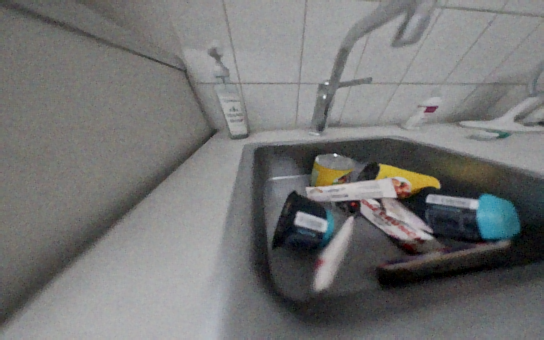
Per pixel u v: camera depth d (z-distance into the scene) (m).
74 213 0.090
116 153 0.121
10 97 0.073
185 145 0.232
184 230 0.094
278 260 0.168
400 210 0.175
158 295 0.063
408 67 0.320
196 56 0.251
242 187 0.136
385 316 0.059
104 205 0.107
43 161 0.080
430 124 0.434
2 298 0.063
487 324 0.053
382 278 0.139
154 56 0.183
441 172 0.231
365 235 0.197
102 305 0.060
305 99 0.340
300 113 0.366
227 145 0.263
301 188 0.300
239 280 0.067
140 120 0.151
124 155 0.128
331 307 0.097
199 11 0.212
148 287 0.066
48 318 0.057
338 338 0.050
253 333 0.052
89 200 0.098
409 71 0.327
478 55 0.323
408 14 0.109
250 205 0.113
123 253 0.081
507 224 0.132
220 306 0.059
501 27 0.288
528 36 0.309
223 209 0.112
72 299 0.062
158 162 0.168
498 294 0.061
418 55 0.304
